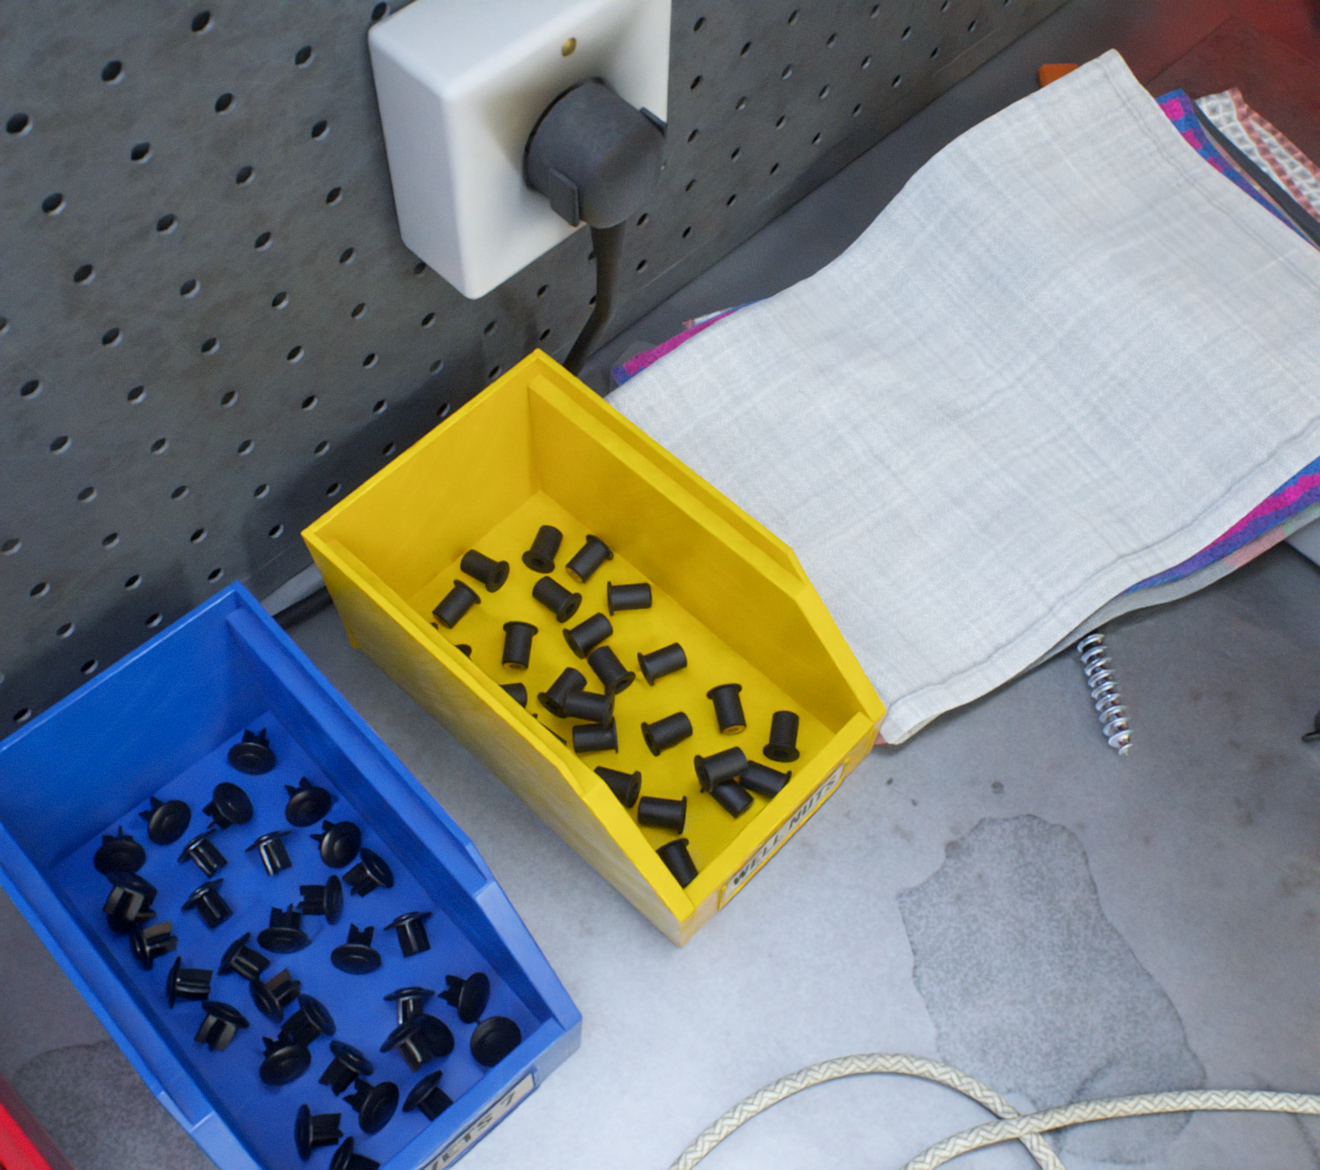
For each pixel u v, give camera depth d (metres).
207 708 0.507
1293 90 0.649
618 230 0.459
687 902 0.472
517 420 0.541
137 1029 0.416
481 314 0.542
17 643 0.472
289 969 0.488
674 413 0.584
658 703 0.539
